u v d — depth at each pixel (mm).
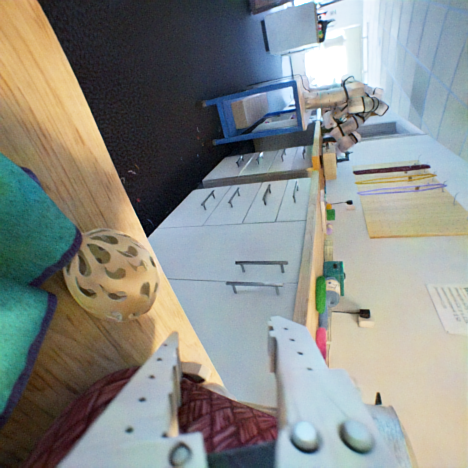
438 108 2850
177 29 1656
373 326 1144
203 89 2004
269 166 1672
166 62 1532
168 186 1534
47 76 118
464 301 1126
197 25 1934
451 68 2506
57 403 115
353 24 7290
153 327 186
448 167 2317
